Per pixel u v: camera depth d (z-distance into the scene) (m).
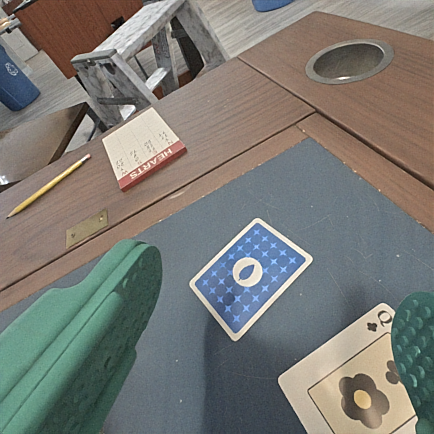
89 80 0.759
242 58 0.397
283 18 2.158
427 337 0.059
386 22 1.616
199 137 0.318
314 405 0.140
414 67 0.259
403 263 0.164
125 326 0.062
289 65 0.340
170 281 0.216
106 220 0.287
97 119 1.514
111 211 0.295
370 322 0.152
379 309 0.154
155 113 0.378
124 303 0.056
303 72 0.320
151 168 0.304
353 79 0.279
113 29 1.155
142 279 0.070
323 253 0.185
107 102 0.810
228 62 0.406
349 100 0.264
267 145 0.268
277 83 0.329
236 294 0.189
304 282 0.179
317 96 0.285
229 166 0.269
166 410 0.163
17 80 3.115
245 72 0.370
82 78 0.767
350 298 0.163
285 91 0.311
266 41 0.402
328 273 0.176
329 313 0.163
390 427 0.125
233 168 0.266
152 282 0.076
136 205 0.286
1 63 2.941
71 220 0.312
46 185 0.369
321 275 0.177
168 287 0.213
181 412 0.160
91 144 0.408
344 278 0.171
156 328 0.196
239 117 0.313
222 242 0.220
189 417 0.157
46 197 0.363
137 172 0.309
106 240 0.270
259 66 0.365
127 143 0.356
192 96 0.383
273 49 0.380
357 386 0.138
